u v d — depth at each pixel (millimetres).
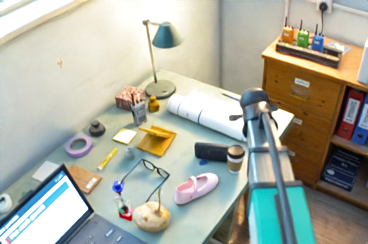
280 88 1821
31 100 1283
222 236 1589
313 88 1691
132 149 1401
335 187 2011
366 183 2000
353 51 1737
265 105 787
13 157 1294
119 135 1456
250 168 673
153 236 1083
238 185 1224
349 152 2158
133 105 1444
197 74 2296
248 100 823
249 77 2436
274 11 2014
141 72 1802
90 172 1296
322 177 2048
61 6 1202
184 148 1388
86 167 1337
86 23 1377
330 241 1800
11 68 1156
